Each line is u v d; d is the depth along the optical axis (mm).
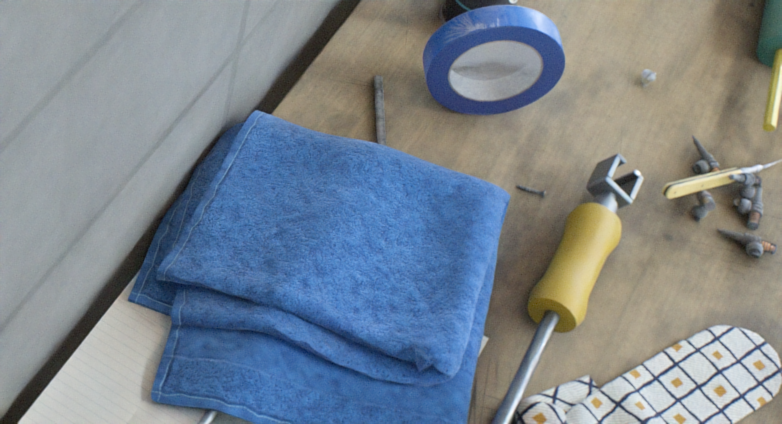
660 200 1223
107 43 854
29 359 1031
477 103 1251
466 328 1070
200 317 1068
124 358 1069
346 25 1317
